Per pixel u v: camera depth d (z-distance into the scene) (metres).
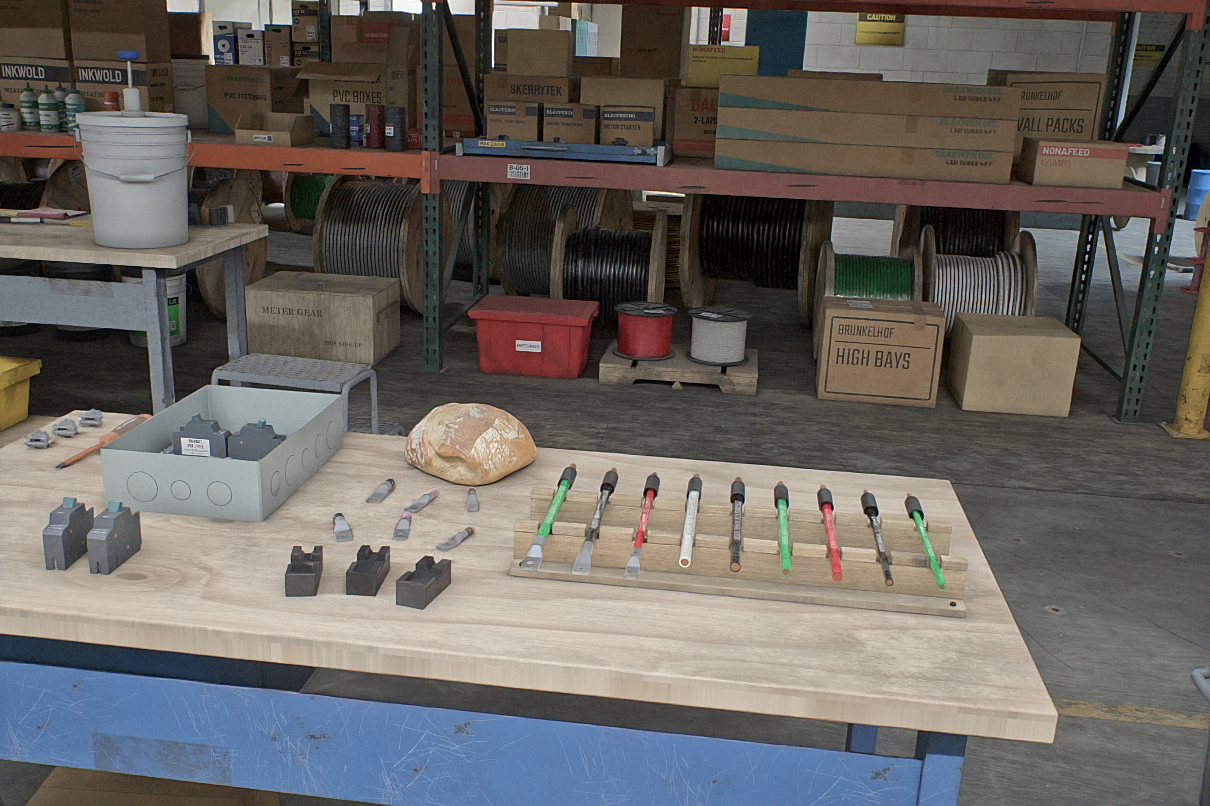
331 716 1.354
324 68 5.687
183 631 1.300
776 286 6.511
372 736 1.354
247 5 13.555
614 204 6.635
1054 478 4.317
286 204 8.929
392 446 1.902
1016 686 1.238
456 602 1.375
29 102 5.518
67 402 4.737
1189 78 4.605
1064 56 10.761
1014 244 5.885
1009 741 2.610
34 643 1.416
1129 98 16.375
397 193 6.276
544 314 5.291
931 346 5.073
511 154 5.083
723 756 1.300
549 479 1.784
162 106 5.685
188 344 5.711
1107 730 2.670
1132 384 4.979
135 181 3.274
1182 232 11.371
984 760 2.534
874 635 1.336
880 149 4.866
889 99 4.805
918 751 1.301
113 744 1.407
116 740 1.405
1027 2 4.600
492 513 1.644
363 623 1.316
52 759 1.426
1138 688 2.859
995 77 5.468
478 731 1.333
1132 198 4.759
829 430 4.775
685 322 6.624
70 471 1.737
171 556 1.466
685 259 6.254
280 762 1.382
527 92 5.580
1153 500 4.133
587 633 1.314
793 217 6.229
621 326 5.399
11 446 1.831
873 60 10.991
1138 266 9.224
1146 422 5.064
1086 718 2.716
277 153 5.180
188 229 3.728
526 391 5.151
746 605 1.397
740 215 6.334
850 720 1.222
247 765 1.390
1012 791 2.429
